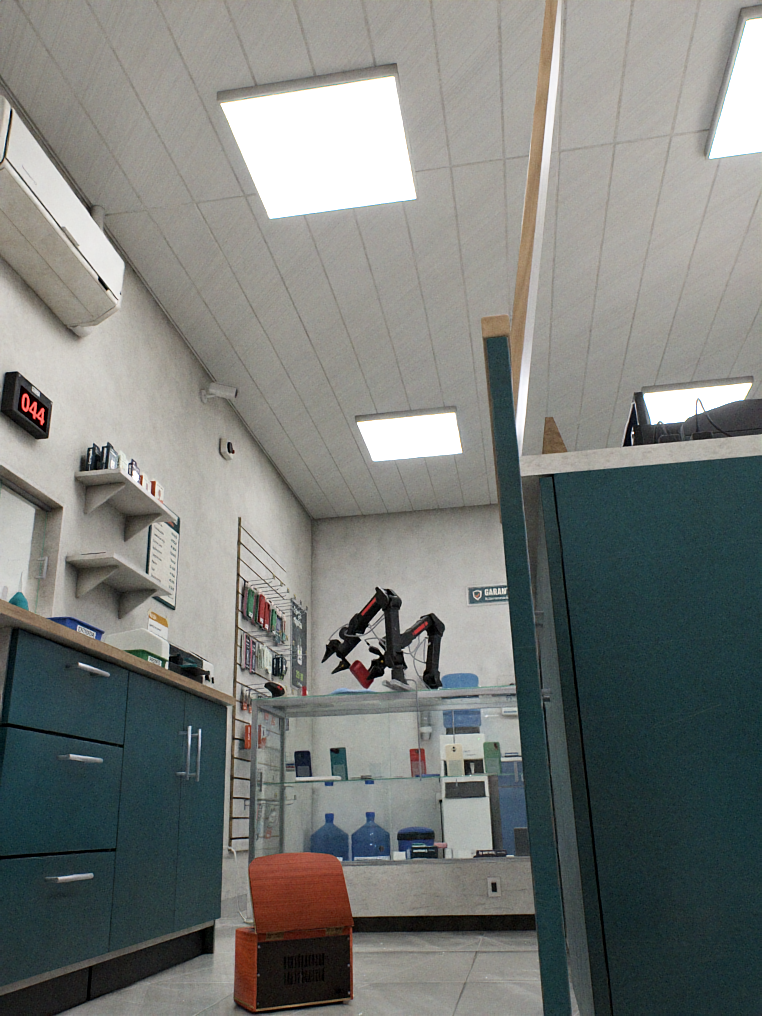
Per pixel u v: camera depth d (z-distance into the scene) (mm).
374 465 5934
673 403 5079
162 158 3175
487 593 6473
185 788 2810
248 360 4558
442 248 3718
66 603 2975
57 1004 2053
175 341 4230
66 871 2050
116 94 2894
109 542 3339
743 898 966
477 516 6708
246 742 4620
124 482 3168
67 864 2057
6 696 1888
